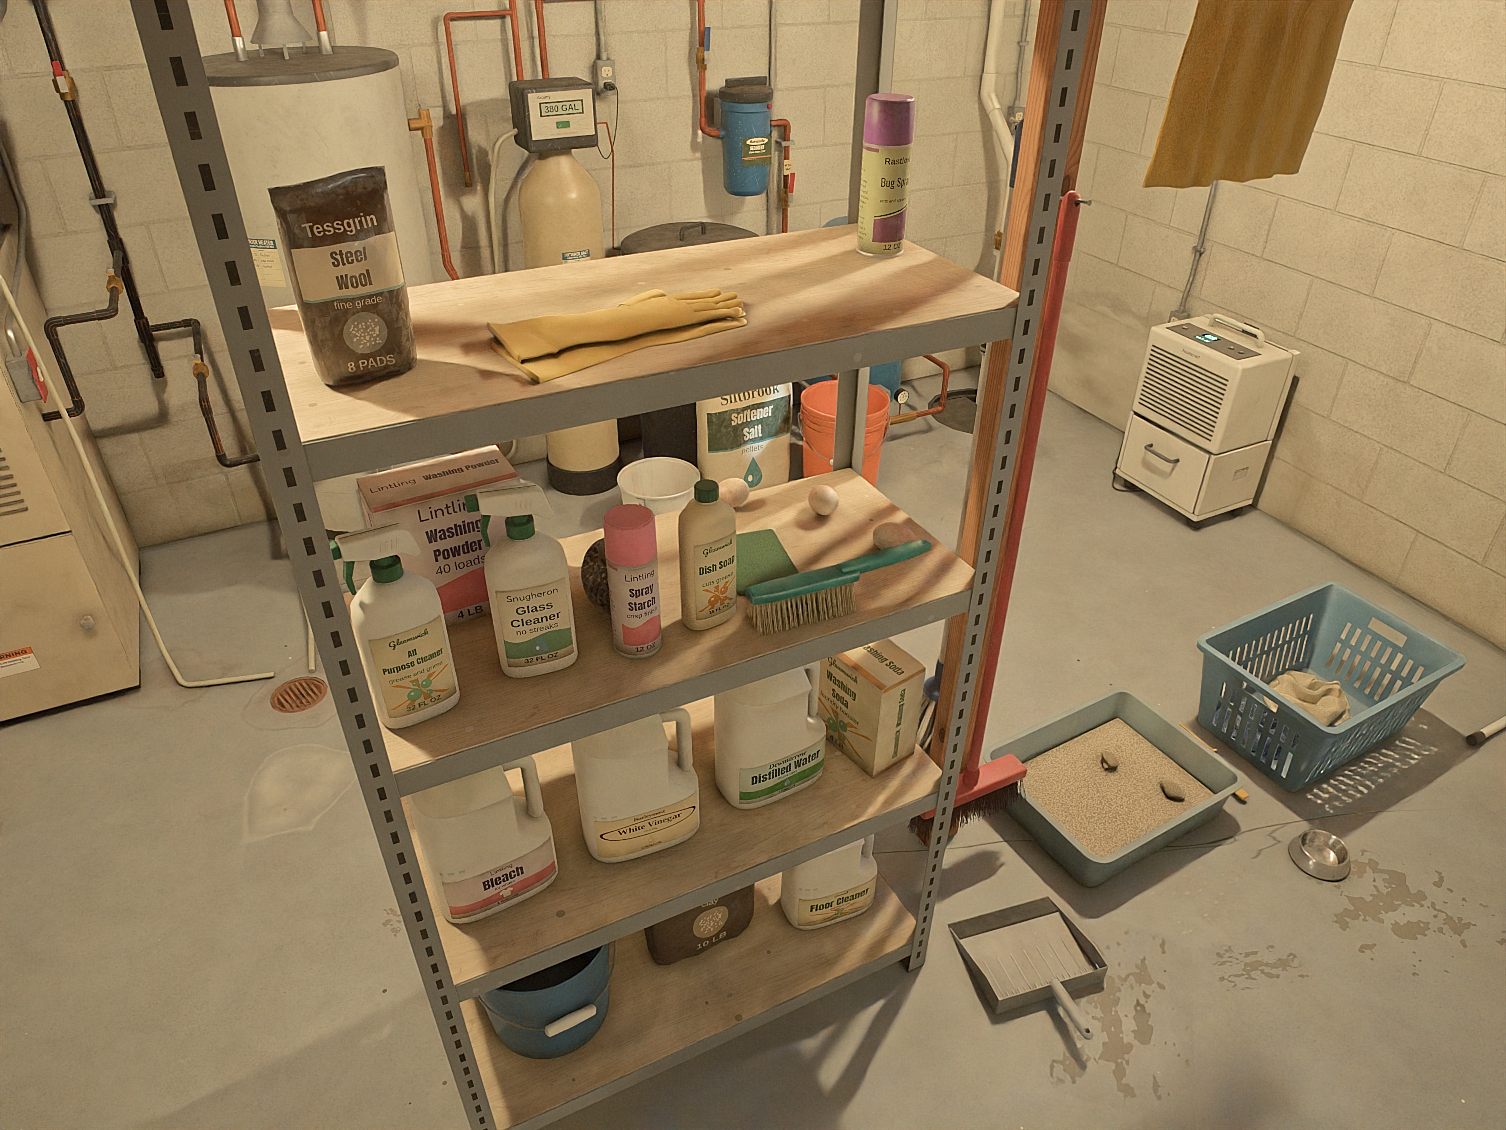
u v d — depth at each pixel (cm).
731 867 156.0
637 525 121.1
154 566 315.6
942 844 178.9
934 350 119.0
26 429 220.0
